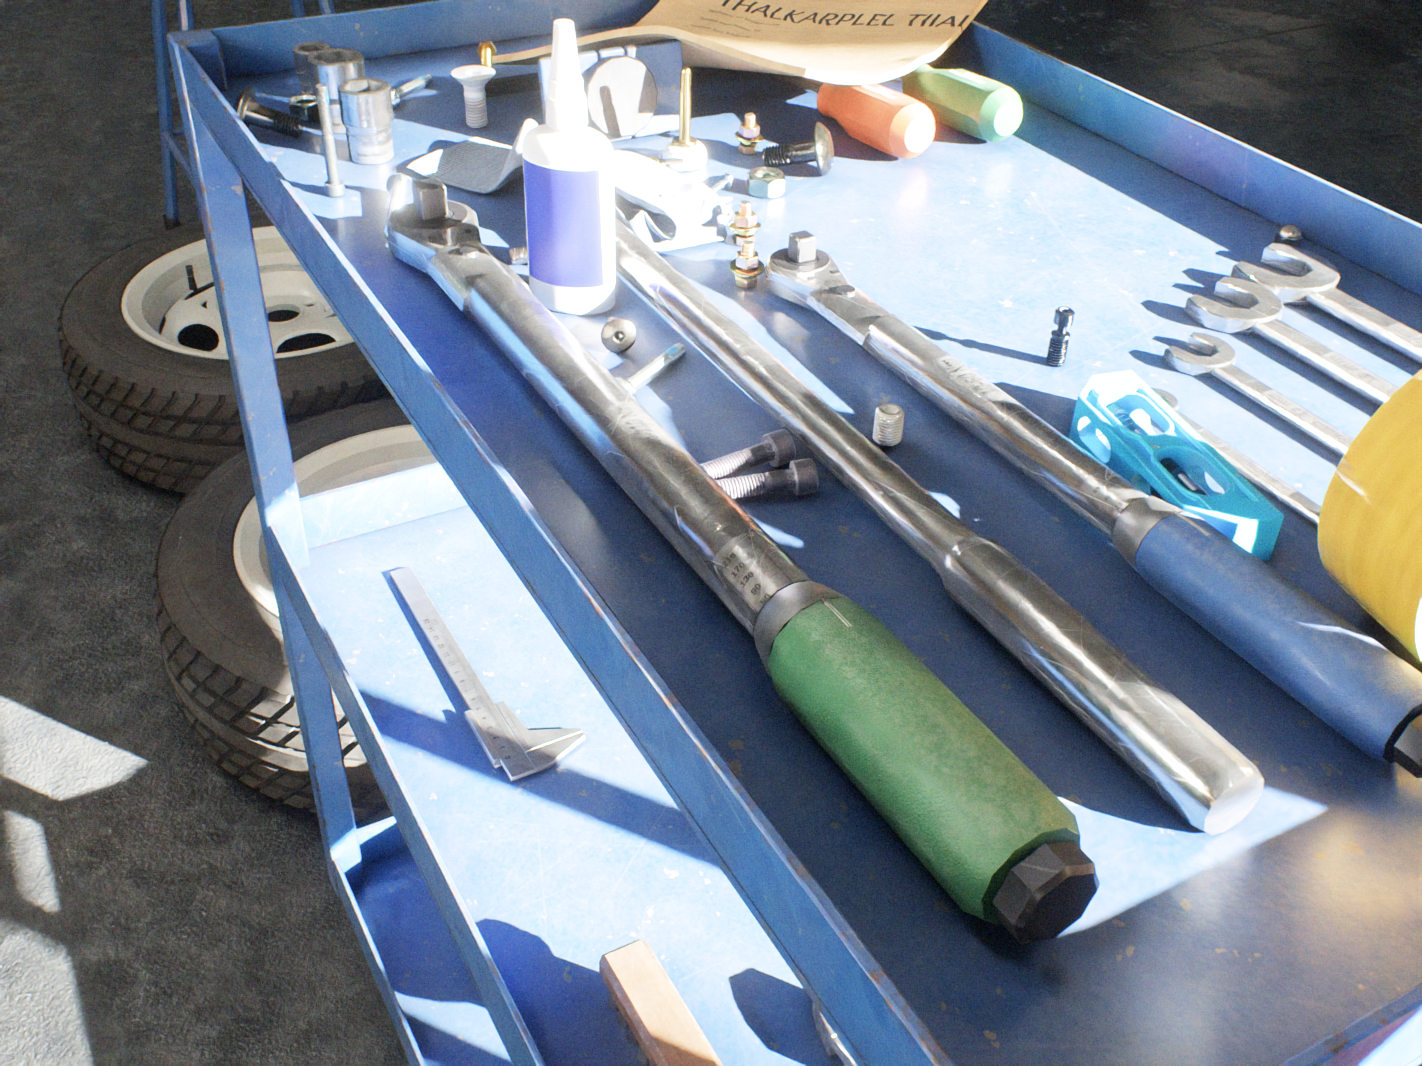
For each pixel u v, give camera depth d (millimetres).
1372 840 392
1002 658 450
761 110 840
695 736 376
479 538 1086
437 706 936
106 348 1865
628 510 509
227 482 1621
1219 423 568
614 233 648
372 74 874
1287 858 386
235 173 873
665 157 762
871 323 593
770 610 424
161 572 1503
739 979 771
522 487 519
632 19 968
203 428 1814
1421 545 402
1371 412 577
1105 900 373
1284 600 434
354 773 1386
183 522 1562
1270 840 391
